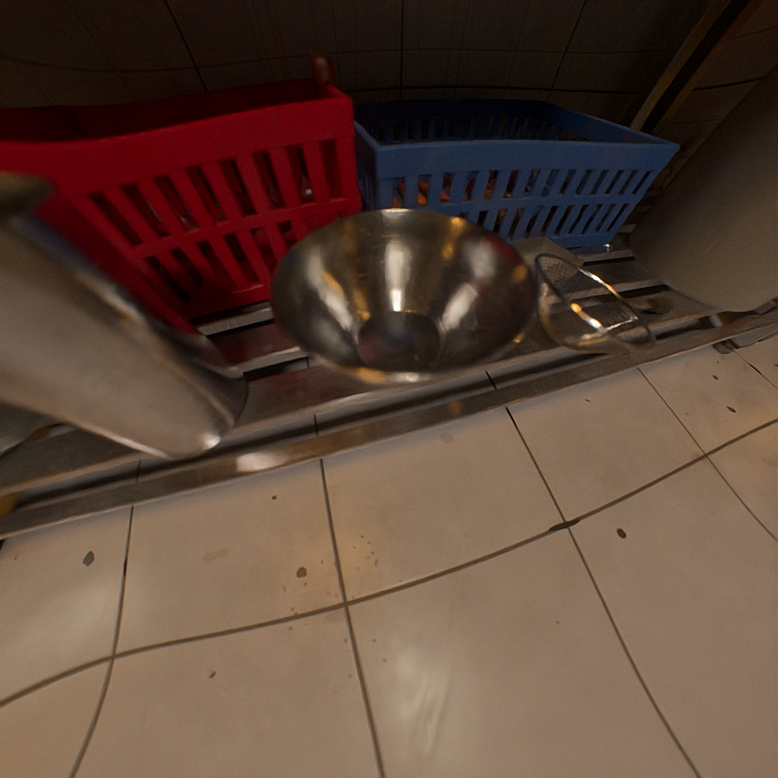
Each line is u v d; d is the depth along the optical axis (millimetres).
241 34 304
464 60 389
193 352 185
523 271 206
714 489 326
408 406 408
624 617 258
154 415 165
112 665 236
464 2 331
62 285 96
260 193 218
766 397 405
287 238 401
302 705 226
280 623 265
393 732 215
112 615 259
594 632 253
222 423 226
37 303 90
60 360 105
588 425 386
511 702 225
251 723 216
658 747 205
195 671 236
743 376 431
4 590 270
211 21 291
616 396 412
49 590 269
